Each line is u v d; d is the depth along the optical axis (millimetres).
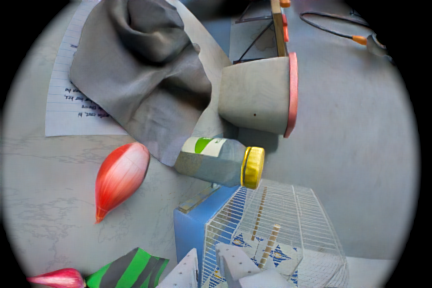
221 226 462
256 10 339
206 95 205
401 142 165
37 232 52
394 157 192
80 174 92
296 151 391
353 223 296
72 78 64
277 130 316
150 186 171
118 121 112
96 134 99
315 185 369
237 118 295
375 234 237
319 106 328
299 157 388
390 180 207
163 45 114
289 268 311
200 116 243
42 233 56
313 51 291
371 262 216
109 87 93
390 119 185
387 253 183
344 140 301
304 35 287
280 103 217
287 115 214
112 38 78
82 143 90
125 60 100
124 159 99
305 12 234
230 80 268
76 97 74
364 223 270
